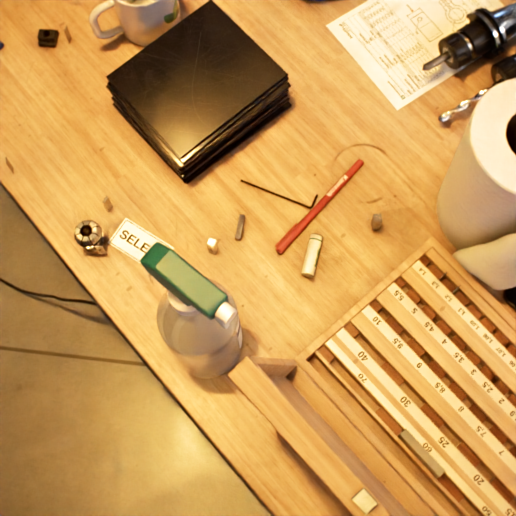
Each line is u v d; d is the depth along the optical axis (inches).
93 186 40.99
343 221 40.15
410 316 37.72
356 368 37.07
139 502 70.63
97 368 74.20
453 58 41.04
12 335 75.26
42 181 41.14
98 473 71.43
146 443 72.13
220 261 39.69
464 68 42.49
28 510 70.56
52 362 74.44
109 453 71.93
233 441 37.17
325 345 37.46
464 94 42.04
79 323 75.47
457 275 38.24
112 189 40.91
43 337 75.15
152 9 40.10
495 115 32.97
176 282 28.36
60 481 71.28
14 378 74.07
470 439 36.01
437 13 43.49
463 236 37.99
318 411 36.30
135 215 40.48
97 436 72.39
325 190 40.64
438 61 41.05
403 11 43.56
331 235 39.95
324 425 35.29
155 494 70.81
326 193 40.59
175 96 39.51
